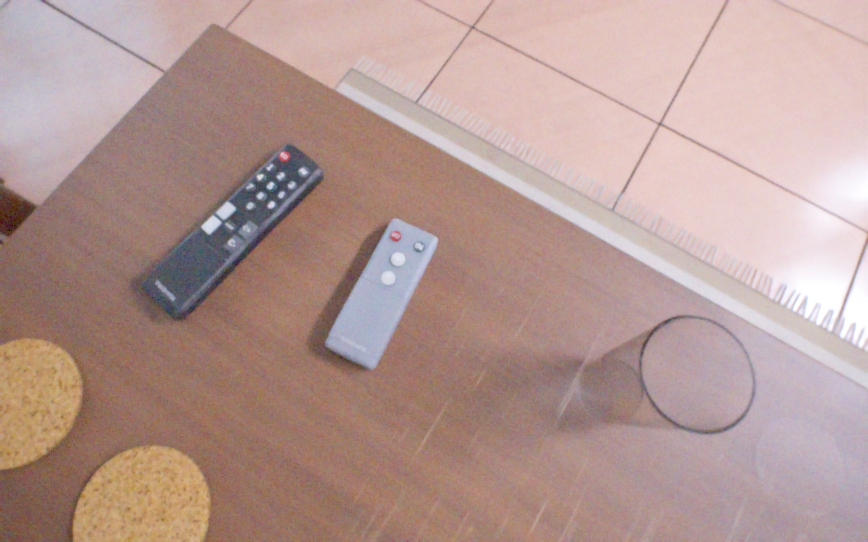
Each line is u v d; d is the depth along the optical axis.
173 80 0.490
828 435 0.407
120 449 0.387
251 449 0.390
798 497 0.392
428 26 1.045
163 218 0.446
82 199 0.449
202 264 0.414
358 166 0.467
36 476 0.380
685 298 0.438
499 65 1.020
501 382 0.412
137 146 0.467
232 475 0.384
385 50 1.023
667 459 0.397
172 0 1.047
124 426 0.392
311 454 0.391
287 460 0.389
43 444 0.381
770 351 0.426
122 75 0.988
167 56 1.004
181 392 0.402
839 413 0.412
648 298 0.437
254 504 0.379
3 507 0.373
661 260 0.897
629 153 0.968
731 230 0.925
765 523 0.385
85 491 0.372
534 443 0.398
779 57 1.048
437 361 0.415
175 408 0.398
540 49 1.035
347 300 0.410
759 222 0.932
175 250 0.418
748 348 0.426
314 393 0.405
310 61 1.010
